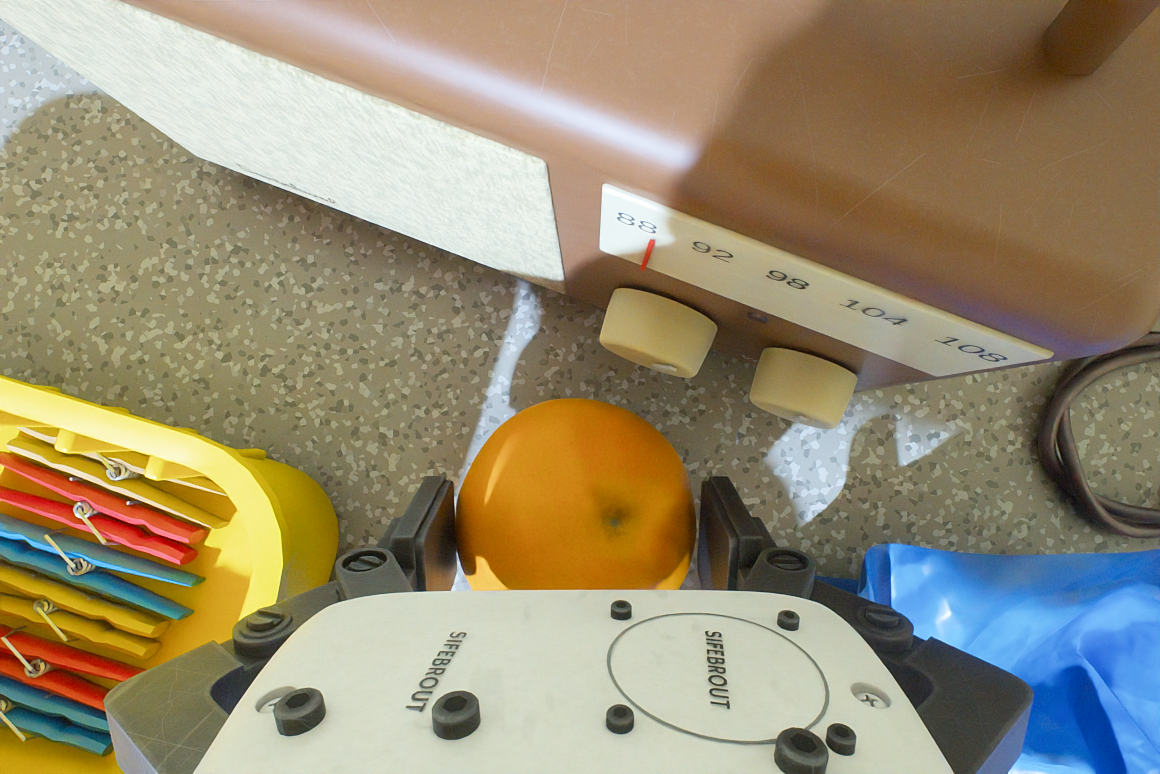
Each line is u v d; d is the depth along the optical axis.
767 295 0.134
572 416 0.179
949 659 0.127
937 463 0.232
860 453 0.232
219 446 0.152
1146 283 0.098
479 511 0.173
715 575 0.170
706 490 0.183
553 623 0.108
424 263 0.233
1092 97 0.099
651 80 0.099
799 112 0.099
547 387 0.232
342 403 0.231
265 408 0.230
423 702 0.089
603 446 0.171
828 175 0.099
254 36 0.107
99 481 0.215
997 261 0.099
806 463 0.231
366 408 0.231
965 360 0.128
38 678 0.213
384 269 0.233
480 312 0.232
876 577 0.207
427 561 0.156
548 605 0.115
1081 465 0.223
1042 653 0.220
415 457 0.230
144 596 0.216
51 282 0.232
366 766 0.078
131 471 0.220
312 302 0.232
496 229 0.164
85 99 0.235
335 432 0.230
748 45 0.099
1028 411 0.233
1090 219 0.098
